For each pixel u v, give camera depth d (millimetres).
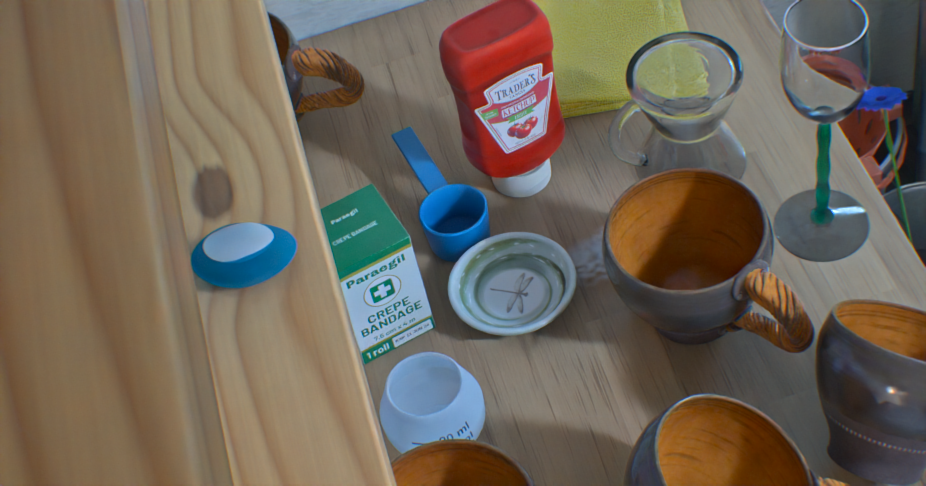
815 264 1129
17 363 162
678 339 1098
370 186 1102
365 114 1307
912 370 909
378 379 1125
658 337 1109
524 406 1089
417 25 1370
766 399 1060
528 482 938
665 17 1311
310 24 1389
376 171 1261
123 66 193
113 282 168
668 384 1081
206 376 176
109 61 193
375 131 1292
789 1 2169
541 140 1180
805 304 1107
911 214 1999
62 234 174
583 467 1049
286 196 660
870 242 1133
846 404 940
